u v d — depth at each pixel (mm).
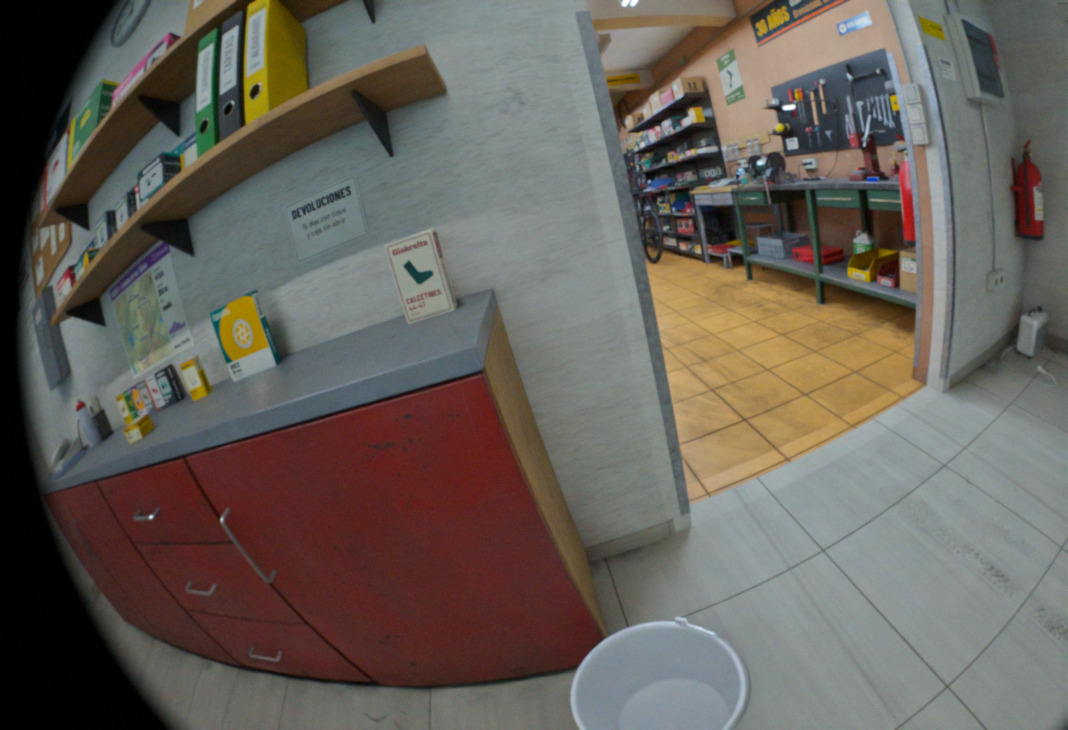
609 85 5585
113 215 382
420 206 789
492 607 614
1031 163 1130
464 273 854
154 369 634
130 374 592
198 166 420
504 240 857
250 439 429
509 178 823
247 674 556
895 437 1315
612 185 881
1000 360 1472
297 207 702
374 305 817
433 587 572
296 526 480
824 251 2914
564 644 690
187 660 443
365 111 576
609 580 1075
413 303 712
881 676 541
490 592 602
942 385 1434
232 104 415
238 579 468
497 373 605
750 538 1110
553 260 896
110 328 525
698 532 1191
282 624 521
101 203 408
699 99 4638
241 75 411
